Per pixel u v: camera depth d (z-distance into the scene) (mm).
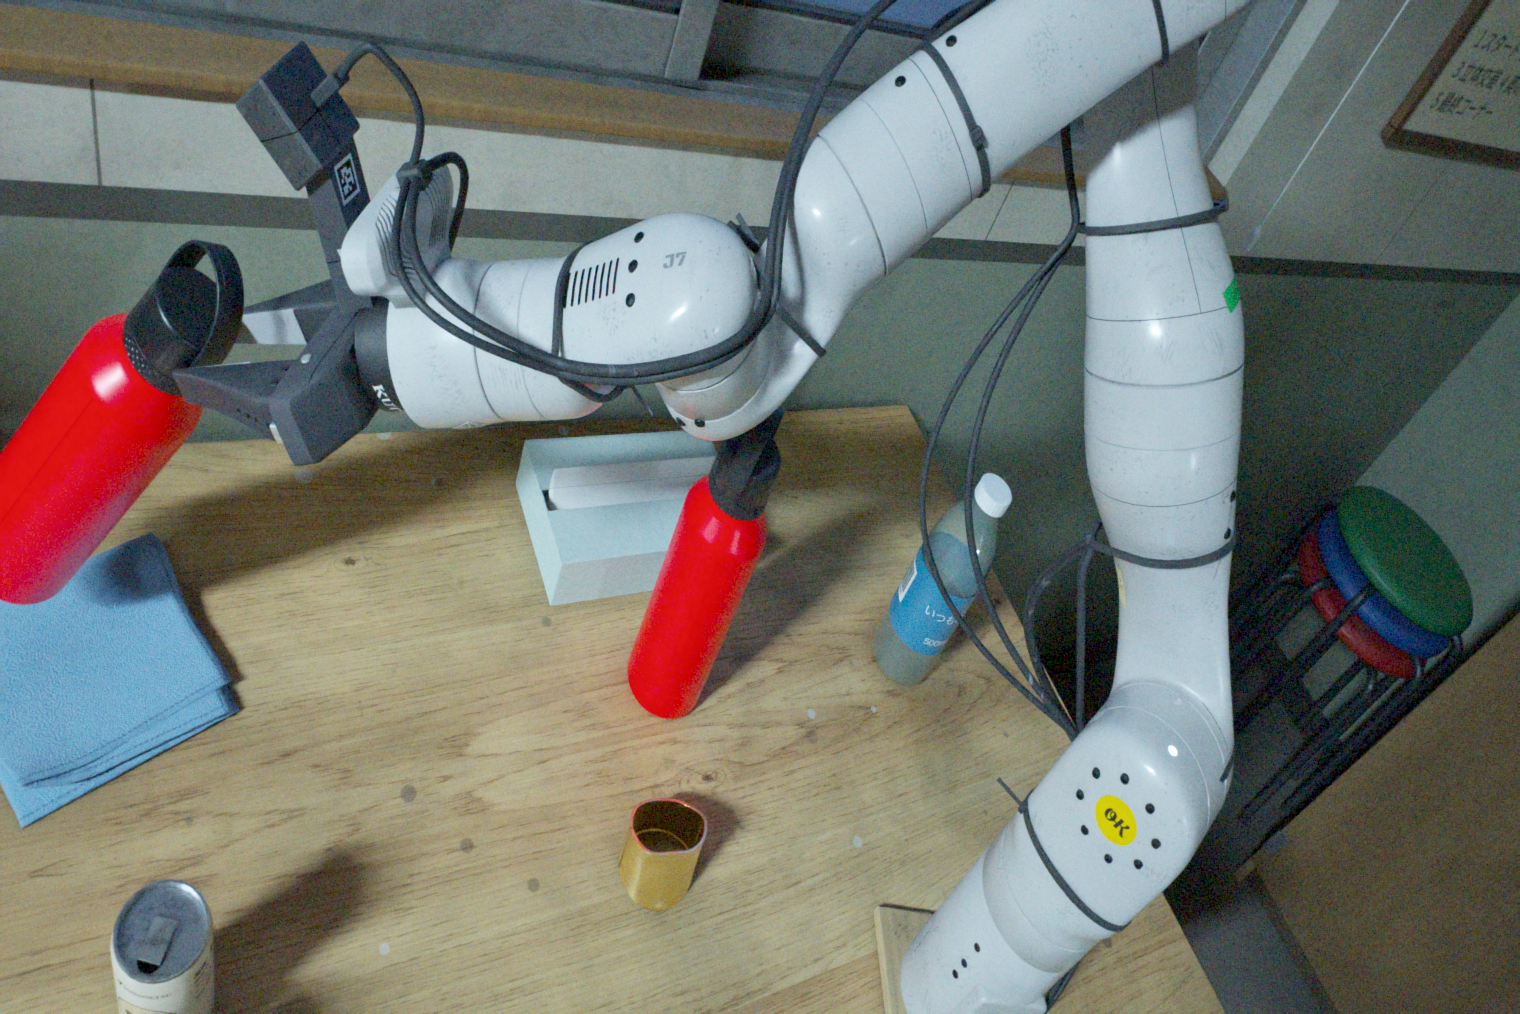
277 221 830
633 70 936
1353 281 1712
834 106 1075
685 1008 800
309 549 897
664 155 951
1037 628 2085
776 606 1068
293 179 517
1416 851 1829
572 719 903
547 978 773
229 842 741
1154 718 660
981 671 1130
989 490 944
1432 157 1565
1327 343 1822
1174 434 586
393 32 822
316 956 722
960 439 1493
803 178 510
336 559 902
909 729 1044
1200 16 511
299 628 853
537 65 903
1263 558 2418
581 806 861
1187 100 595
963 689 1104
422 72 823
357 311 566
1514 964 1706
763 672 1013
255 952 709
